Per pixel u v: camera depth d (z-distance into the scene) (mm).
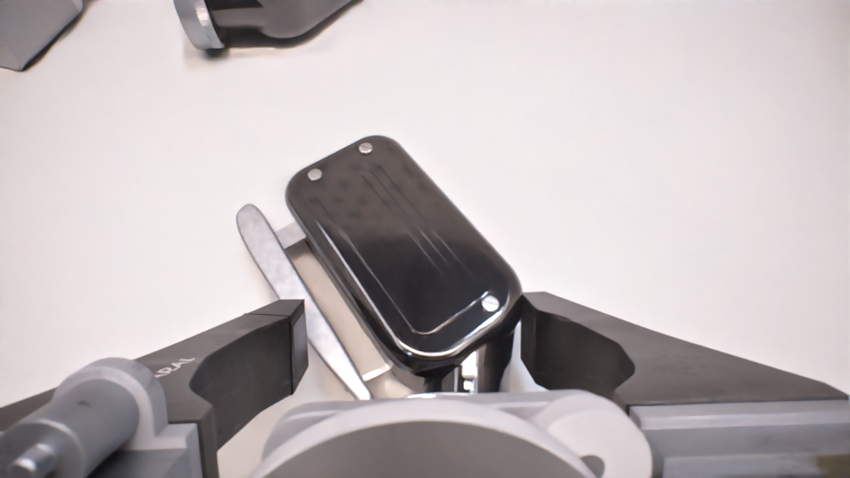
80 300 189
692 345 107
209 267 197
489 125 241
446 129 239
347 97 248
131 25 270
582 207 218
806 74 266
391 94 250
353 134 235
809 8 295
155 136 231
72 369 176
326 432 50
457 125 240
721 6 294
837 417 78
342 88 251
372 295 152
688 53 272
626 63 267
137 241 202
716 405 81
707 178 228
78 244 201
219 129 234
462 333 145
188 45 264
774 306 196
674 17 288
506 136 238
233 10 239
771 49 276
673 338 111
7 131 230
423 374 143
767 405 81
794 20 289
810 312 195
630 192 223
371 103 246
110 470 70
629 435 56
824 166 234
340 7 273
